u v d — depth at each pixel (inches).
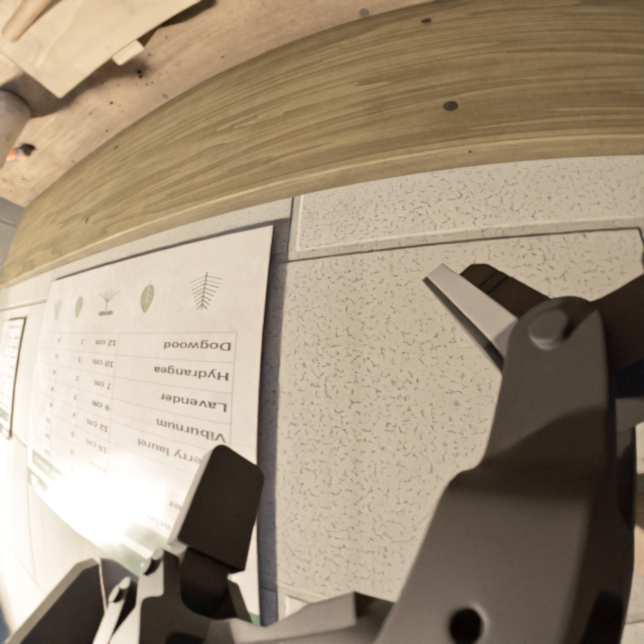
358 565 5.36
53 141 13.26
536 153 6.04
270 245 8.17
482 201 6.72
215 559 2.40
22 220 18.47
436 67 7.12
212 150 9.26
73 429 9.52
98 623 6.29
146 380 8.53
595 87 5.43
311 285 7.61
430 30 7.69
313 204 8.31
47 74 7.46
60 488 9.11
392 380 6.33
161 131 11.34
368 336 6.77
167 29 8.75
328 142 7.50
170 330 8.68
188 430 7.49
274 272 8.11
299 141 7.88
